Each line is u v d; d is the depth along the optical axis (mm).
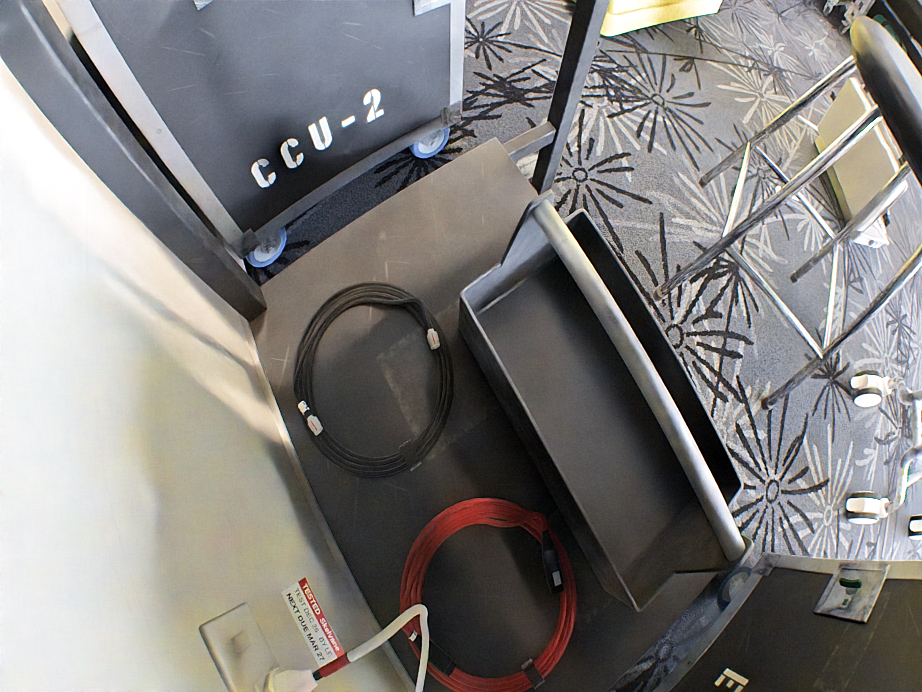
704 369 745
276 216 617
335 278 544
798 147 981
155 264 375
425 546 445
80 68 156
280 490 479
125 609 144
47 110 140
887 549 614
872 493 574
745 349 762
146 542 194
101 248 262
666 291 746
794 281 812
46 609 86
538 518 458
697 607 611
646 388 332
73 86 148
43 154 181
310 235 791
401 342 523
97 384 206
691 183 879
